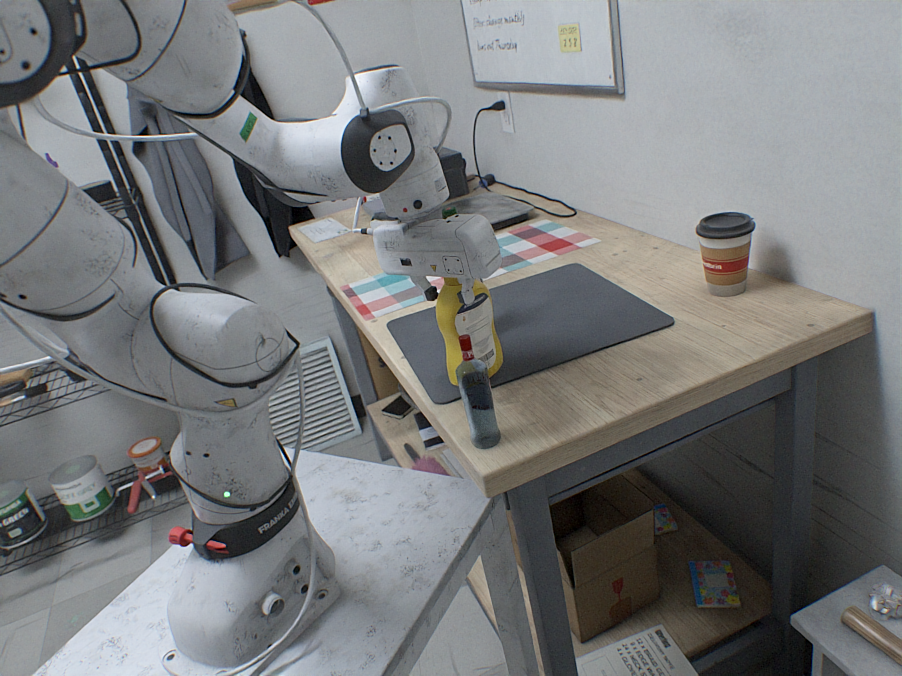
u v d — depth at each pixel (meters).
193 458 0.688
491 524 0.901
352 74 0.714
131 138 0.745
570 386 0.961
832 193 0.985
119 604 0.855
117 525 2.420
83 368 2.009
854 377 1.061
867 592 1.026
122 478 2.478
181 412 0.636
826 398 1.131
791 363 0.957
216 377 0.606
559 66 1.532
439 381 1.040
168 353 0.620
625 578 1.323
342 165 0.740
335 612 0.772
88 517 2.208
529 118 1.772
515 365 1.037
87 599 2.103
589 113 1.503
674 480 1.704
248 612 0.723
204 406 0.638
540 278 1.324
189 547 0.928
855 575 1.210
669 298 1.146
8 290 0.536
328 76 2.260
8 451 2.298
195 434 0.665
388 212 0.873
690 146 1.233
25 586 2.219
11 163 0.501
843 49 0.894
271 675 0.713
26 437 2.304
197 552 0.749
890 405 1.016
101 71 2.020
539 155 1.790
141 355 0.641
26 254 0.518
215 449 0.682
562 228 1.576
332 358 2.556
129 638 0.800
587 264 1.353
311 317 2.532
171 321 0.628
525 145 1.846
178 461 0.701
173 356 0.609
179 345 0.614
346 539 0.879
